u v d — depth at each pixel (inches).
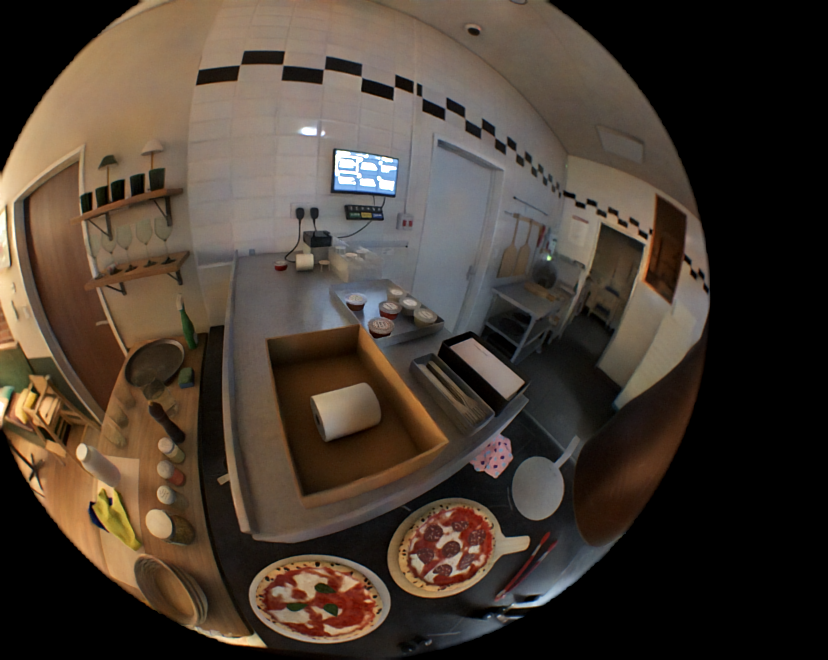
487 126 44.06
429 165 44.92
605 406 49.56
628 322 51.58
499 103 40.71
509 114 43.79
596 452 3.15
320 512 7.41
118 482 10.95
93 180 18.49
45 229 15.33
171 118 21.49
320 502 7.10
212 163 29.44
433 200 54.98
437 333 21.35
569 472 13.98
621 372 53.20
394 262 54.42
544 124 50.74
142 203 26.61
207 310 41.54
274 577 7.99
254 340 18.75
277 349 15.31
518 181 59.14
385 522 15.19
